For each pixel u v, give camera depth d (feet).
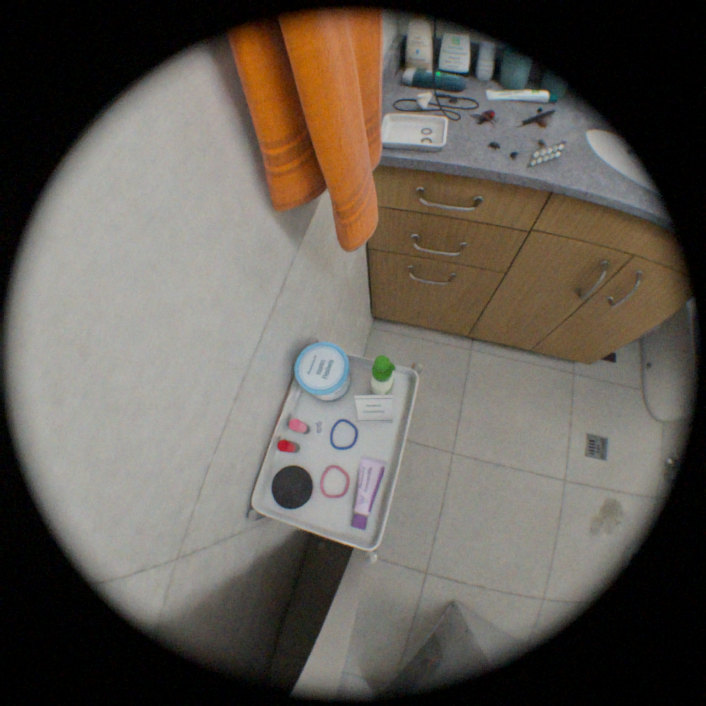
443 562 3.389
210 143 0.783
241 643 1.960
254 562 1.911
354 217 1.148
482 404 4.003
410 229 2.541
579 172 1.705
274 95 0.737
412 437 3.952
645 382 3.734
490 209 2.109
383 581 3.384
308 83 0.674
